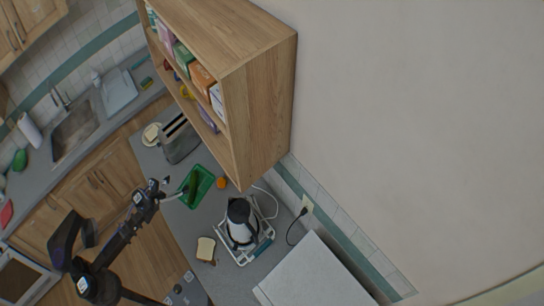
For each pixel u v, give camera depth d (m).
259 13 0.721
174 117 1.516
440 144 0.474
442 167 0.494
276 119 0.857
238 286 1.217
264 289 0.972
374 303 0.937
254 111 0.739
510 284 0.400
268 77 0.696
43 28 0.976
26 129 1.254
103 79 1.785
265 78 0.688
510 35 0.254
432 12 0.357
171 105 1.826
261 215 1.404
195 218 1.395
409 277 0.790
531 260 0.340
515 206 0.353
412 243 0.698
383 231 0.800
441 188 0.520
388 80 0.516
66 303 1.608
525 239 0.346
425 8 0.364
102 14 1.509
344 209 0.945
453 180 0.480
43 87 1.365
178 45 0.908
